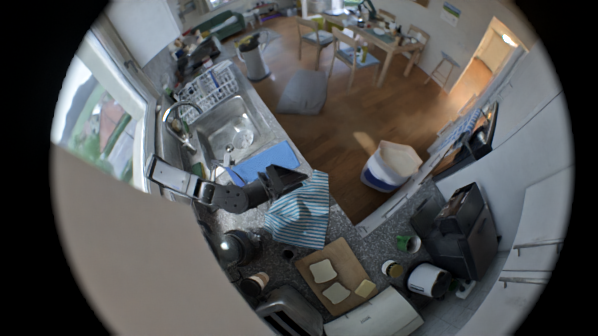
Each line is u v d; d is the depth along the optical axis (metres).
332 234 0.684
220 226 0.698
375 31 1.433
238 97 0.953
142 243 0.070
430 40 1.679
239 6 2.557
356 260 0.624
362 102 2.008
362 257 0.644
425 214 0.640
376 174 1.332
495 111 0.397
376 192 1.642
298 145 1.828
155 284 0.055
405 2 1.374
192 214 0.186
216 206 0.354
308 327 0.388
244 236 0.571
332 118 1.931
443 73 1.949
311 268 0.609
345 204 1.615
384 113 1.951
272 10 3.067
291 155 0.796
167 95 0.887
